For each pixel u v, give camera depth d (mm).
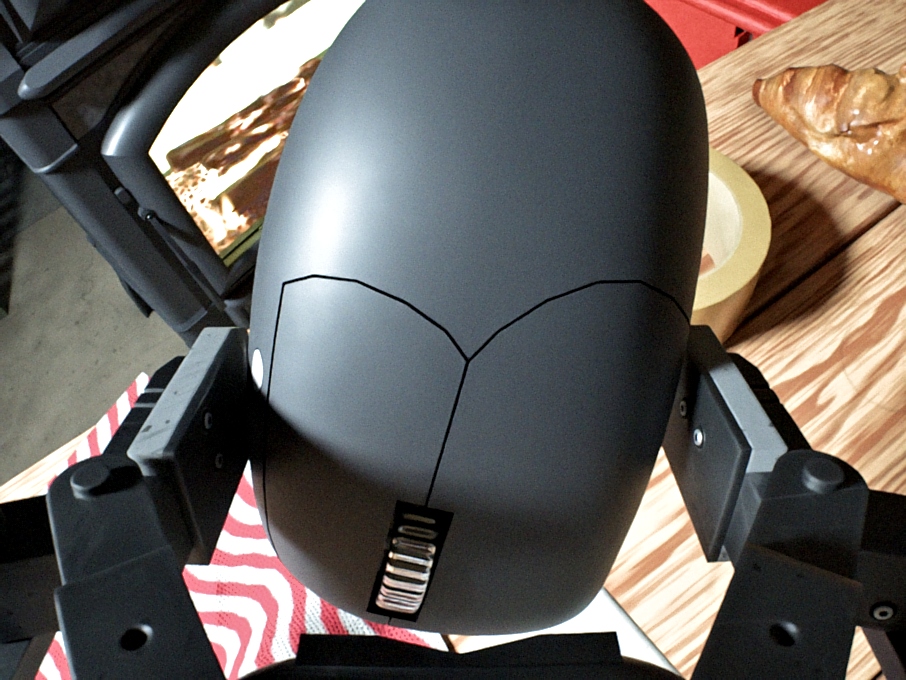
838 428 276
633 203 87
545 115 85
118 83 775
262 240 102
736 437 87
